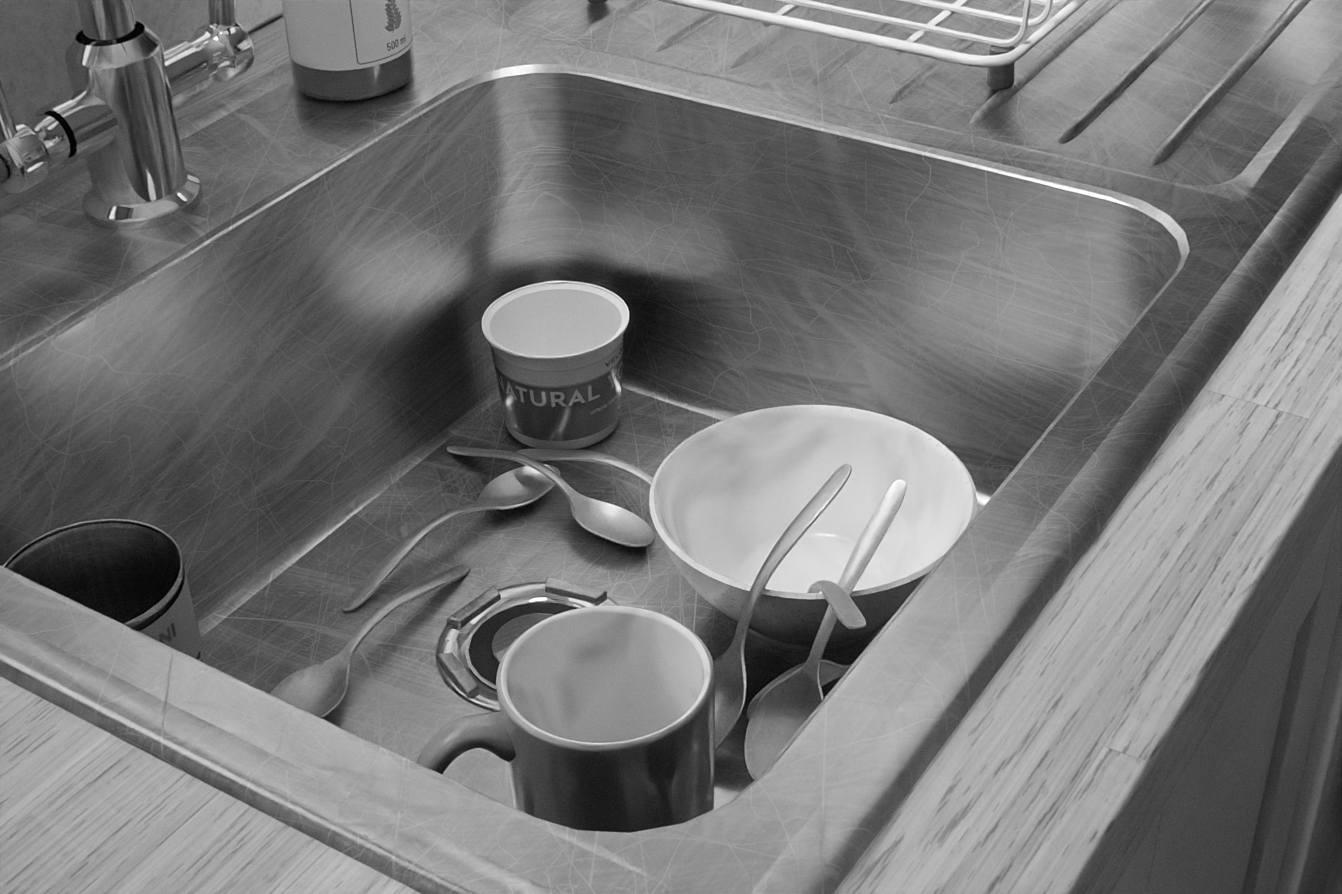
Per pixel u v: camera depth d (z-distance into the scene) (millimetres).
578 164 987
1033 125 902
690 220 964
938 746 553
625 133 963
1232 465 663
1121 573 616
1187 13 1004
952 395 923
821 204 916
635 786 678
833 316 941
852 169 898
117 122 811
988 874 512
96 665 593
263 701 577
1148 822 568
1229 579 612
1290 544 641
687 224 966
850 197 905
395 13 922
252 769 550
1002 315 887
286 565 913
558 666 735
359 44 917
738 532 893
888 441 891
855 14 960
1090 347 868
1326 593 1024
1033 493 650
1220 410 692
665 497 857
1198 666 578
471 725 691
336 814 534
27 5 887
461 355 1001
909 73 956
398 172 925
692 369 1007
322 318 902
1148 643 588
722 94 927
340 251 902
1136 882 795
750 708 796
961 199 872
